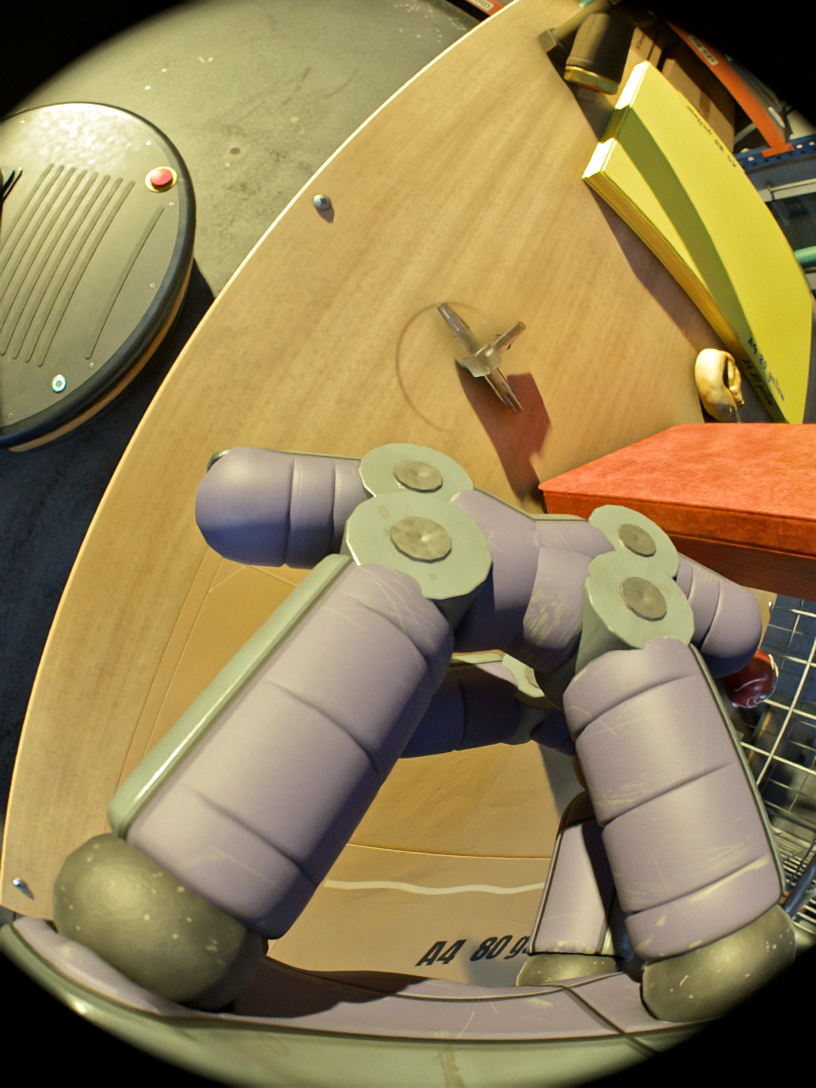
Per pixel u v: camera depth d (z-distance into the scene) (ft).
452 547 0.243
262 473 0.258
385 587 0.213
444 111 0.646
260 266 0.577
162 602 0.580
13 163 1.430
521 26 0.682
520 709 0.366
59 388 1.808
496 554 0.248
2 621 2.461
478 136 0.678
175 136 2.465
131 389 2.410
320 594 0.208
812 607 7.354
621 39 0.570
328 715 0.170
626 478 0.676
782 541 0.416
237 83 2.537
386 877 0.546
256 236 2.863
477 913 0.629
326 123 2.894
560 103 0.743
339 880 0.518
